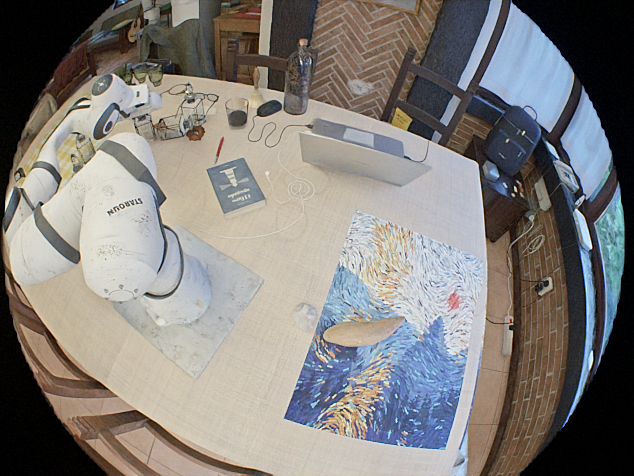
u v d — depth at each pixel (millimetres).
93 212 244
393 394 558
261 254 696
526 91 1305
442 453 480
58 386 334
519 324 1430
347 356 595
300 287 666
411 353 613
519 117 1271
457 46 1242
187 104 837
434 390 568
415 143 1022
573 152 1198
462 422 522
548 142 1469
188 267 486
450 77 1441
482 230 841
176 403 484
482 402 1226
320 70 1857
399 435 507
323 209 791
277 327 610
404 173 743
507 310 1553
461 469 666
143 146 334
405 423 523
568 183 1190
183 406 484
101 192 257
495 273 1690
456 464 664
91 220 239
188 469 895
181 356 527
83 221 247
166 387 498
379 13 1336
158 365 519
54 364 946
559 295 1132
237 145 882
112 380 469
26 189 317
